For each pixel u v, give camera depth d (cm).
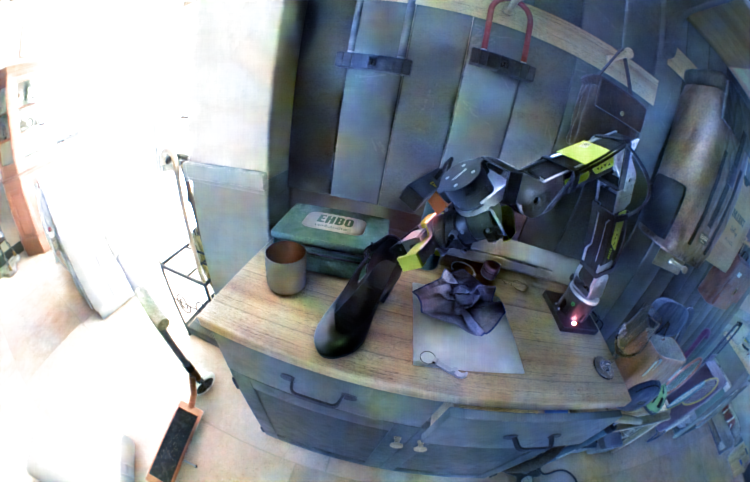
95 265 88.8
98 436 42.6
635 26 25.4
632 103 30.7
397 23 42.7
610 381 36.6
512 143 51.6
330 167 63.4
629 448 72.3
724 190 21.4
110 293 101.3
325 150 61.3
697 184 25.8
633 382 53.7
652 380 49.6
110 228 95.5
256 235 66.0
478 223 33.8
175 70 250.6
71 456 27.7
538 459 61.7
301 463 75.7
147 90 234.5
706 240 28.8
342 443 63.5
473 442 40.1
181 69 260.4
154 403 75.0
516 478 73.3
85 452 33.4
